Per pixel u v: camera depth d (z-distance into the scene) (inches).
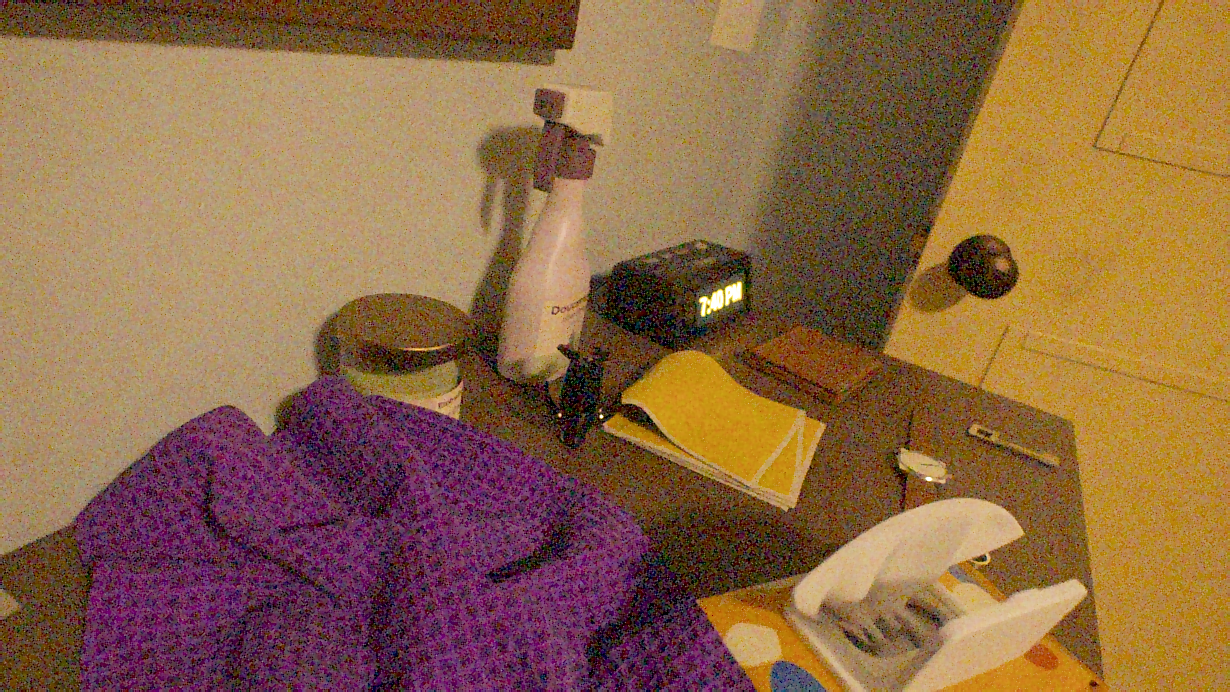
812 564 17.35
